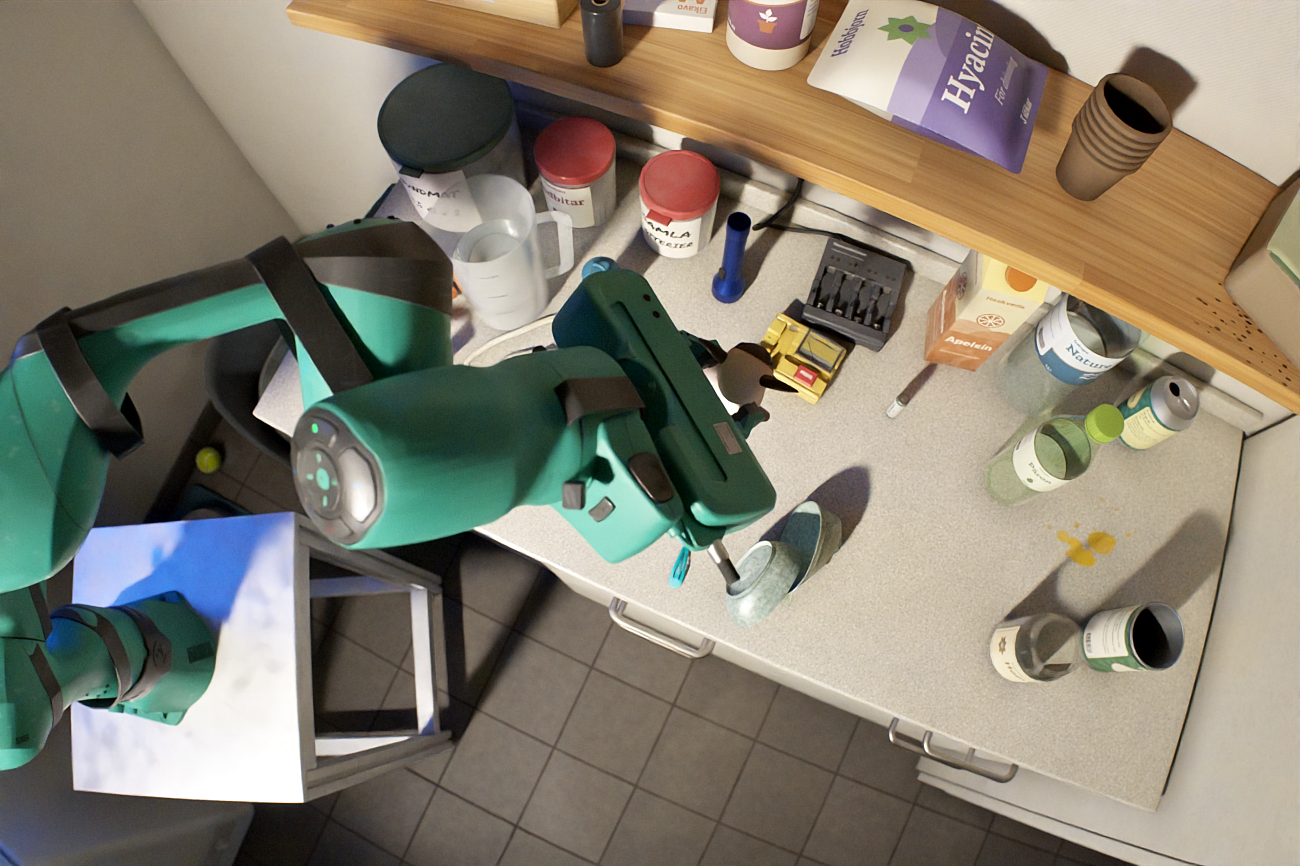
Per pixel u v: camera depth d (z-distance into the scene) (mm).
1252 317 479
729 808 1536
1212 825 622
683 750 1578
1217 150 541
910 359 879
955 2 557
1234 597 762
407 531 345
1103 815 826
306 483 349
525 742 1588
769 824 1523
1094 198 516
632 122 914
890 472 837
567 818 1536
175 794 849
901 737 1572
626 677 1630
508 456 367
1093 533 808
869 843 1502
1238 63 458
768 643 783
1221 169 533
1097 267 502
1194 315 489
